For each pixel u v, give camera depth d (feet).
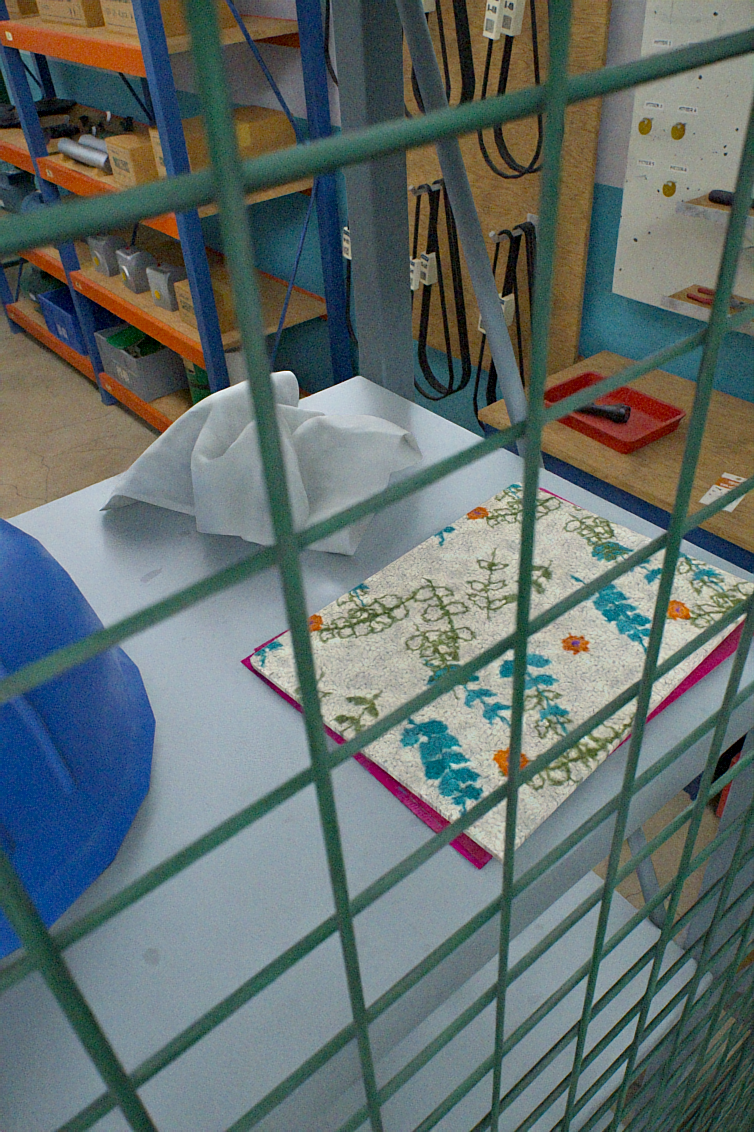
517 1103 2.172
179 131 8.233
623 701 0.752
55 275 12.501
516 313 7.655
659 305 6.908
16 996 1.122
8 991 1.127
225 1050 1.053
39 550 1.356
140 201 0.289
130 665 1.508
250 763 1.392
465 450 0.461
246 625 1.655
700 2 5.703
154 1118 1.001
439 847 0.651
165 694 1.525
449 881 1.208
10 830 1.098
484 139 7.587
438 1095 2.196
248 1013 1.085
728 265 0.517
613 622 1.572
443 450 2.119
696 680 1.465
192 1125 0.993
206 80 0.275
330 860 0.543
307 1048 1.048
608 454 6.237
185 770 1.389
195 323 10.099
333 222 9.766
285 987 1.107
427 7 7.276
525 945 2.482
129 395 12.305
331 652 1.555
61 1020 1.094
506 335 2.034
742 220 0.501
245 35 8.299
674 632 1.542
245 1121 0.661
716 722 0.938
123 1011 1.097
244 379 10.317
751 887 1.486
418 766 1.343
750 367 6.721
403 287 2.294
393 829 1.279
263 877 1.231
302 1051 1.046
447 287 8.782
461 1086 0.973
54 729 1.148
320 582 1.744
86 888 1.195
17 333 15.680
